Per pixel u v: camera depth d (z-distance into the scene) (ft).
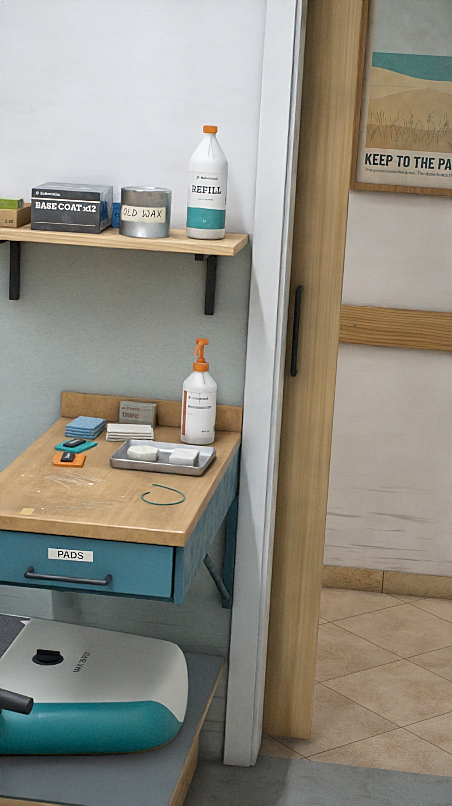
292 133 10.969
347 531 16.101
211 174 10.566
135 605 11.964
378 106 15.047
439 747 12.616
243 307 11.309
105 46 11.032
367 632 15.045
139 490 9.850
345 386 15.757
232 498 11.374
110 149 11.193
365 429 15.827
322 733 12.759
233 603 11.794
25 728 9.845
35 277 11.490
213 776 11.904
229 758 12.090
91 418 11.320
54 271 11.458
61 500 9.547
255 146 11.035
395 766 12.236
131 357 11.520
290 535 12.169
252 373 11.366
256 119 10.990
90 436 11.041
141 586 9.200
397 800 11.679
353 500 16.016
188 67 10.979
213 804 11.464
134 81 11.057
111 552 9.179
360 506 16.019
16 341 11.624
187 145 11.105
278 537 12.188
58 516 9.224
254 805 11.483
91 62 11.072
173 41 10.953
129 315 11.450
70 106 11.166
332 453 15.936
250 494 11.578
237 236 10.976
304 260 11.663
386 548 16.080
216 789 11.698
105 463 10.437
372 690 13.677
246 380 11.384
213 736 12.116
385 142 15.114
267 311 11.245
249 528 11.639
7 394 11.730
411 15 14.809
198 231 10.666
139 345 11.490
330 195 11.524
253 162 11.062
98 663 10.583
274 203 11.060
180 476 10.220
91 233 10.677
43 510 9.325
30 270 11.484
